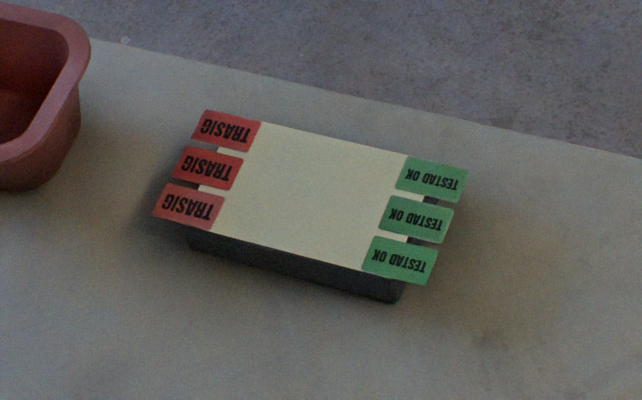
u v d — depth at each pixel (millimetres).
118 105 975
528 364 829
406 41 2122
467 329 847
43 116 882
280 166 892
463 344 842
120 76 989
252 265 887
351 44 2134
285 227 867
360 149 890
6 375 873
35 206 939
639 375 816
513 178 899
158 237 912
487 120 2025
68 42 912
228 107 961
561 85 2040
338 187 877
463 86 2063
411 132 929
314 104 952
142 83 983
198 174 897
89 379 863
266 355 856
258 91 965
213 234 873
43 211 936
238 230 870
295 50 2142
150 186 935
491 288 859
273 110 954
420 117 935
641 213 873
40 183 937
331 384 839
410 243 853
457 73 2077
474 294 859
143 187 935
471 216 888
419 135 927
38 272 910
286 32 2164
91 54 1003
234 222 874
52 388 864
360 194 872
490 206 890
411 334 850
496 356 834
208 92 970
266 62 2138
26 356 878
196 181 894
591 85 2033
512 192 894
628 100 2010
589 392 814
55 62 944
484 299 856
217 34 2181
